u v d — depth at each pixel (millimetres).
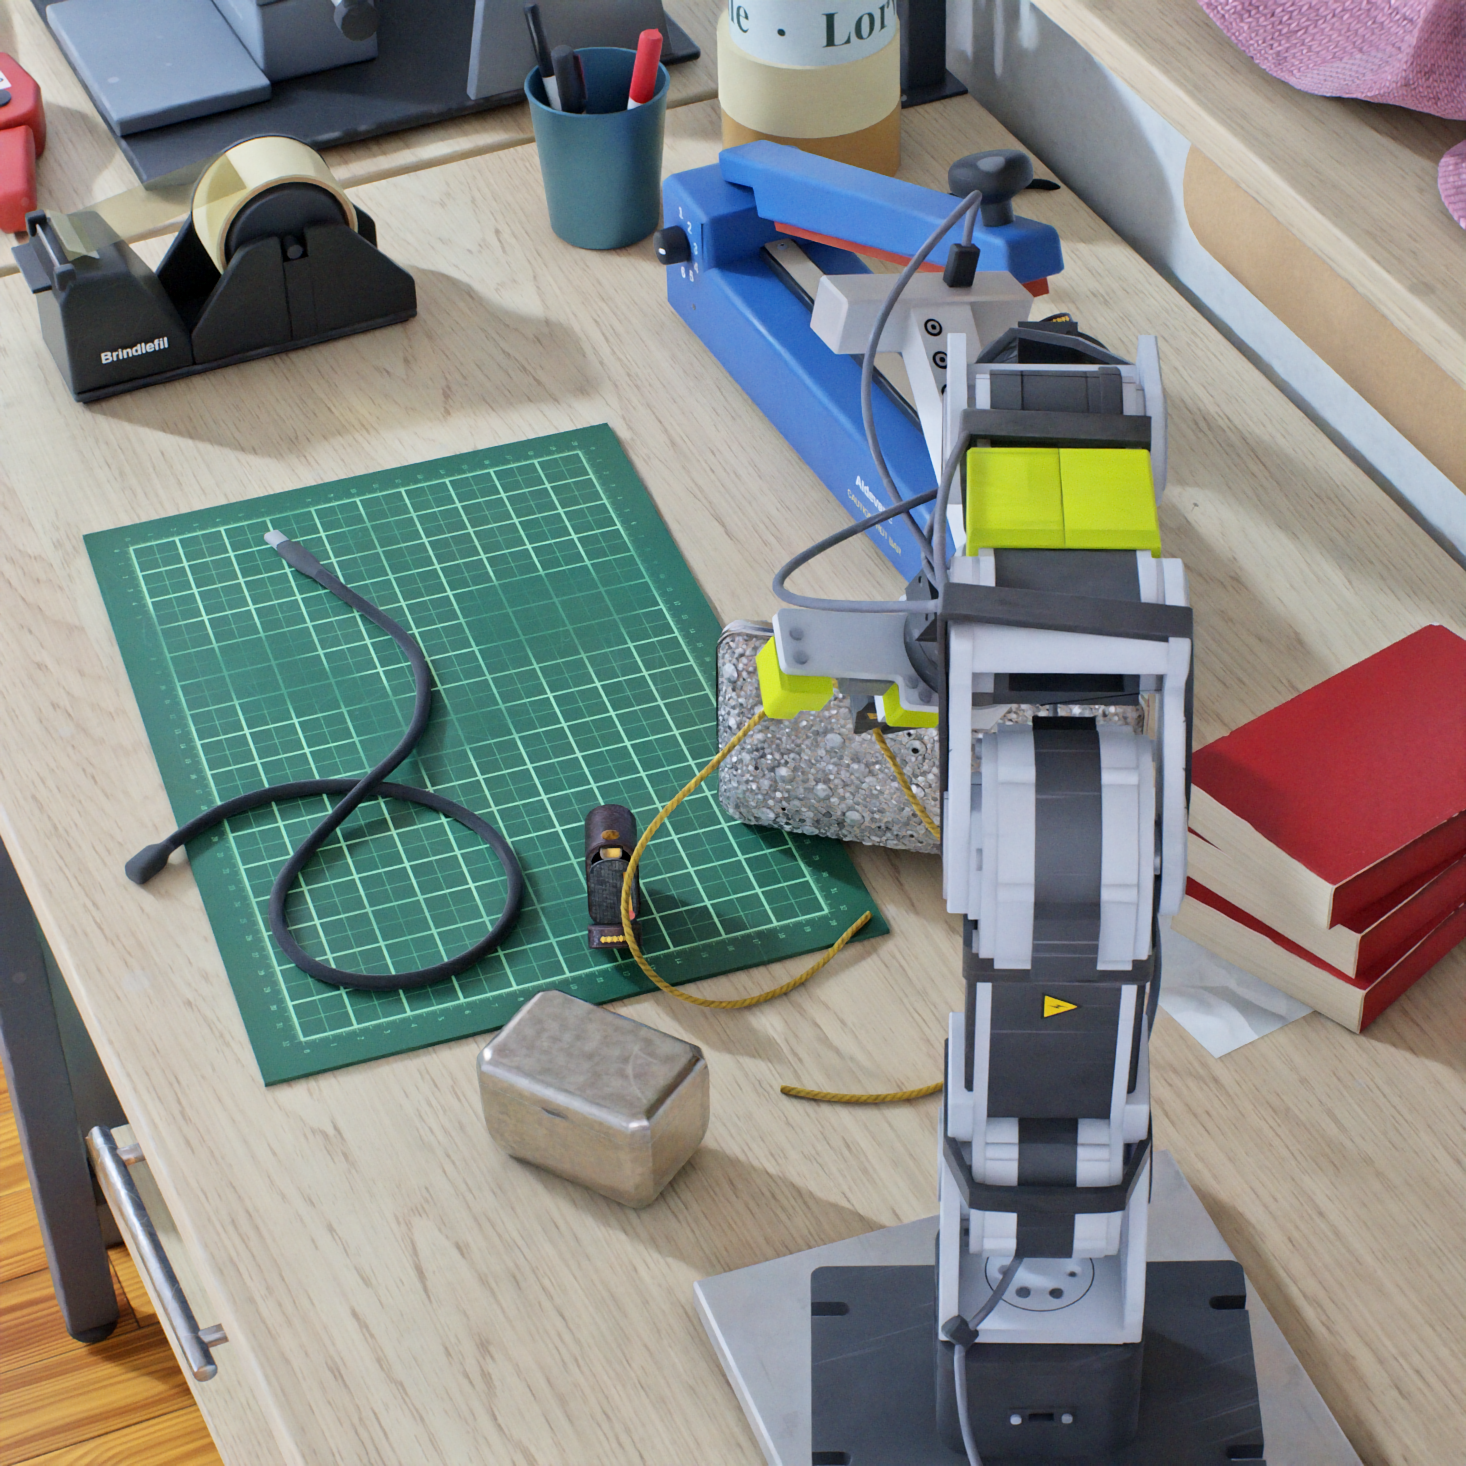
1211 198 1542
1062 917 1173
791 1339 1469
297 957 1666
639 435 2007
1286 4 1336
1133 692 1202
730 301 1999
